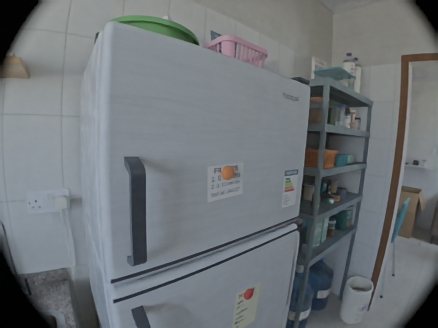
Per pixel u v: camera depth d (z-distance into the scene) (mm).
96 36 645
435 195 3252
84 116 540
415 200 2938
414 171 3537
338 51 1835
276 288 656
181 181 393
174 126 371
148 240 365
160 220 375
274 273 635
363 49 1664
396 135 1515
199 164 414
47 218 709
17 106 611
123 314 346
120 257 336
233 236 499
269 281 624
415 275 2071
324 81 1106
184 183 398
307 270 1221
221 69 419
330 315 1633
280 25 1385
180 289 420
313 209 1183
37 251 690
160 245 381
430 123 3298
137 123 330
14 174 628
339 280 1873
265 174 546
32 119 648
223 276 495
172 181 381
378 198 1628
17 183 636
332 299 1827
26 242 663
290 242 669
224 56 422
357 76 1501
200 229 435
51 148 699
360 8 1641
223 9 1083
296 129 610
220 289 494
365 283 1642
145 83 330
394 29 1455
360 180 1692
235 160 473
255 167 518
